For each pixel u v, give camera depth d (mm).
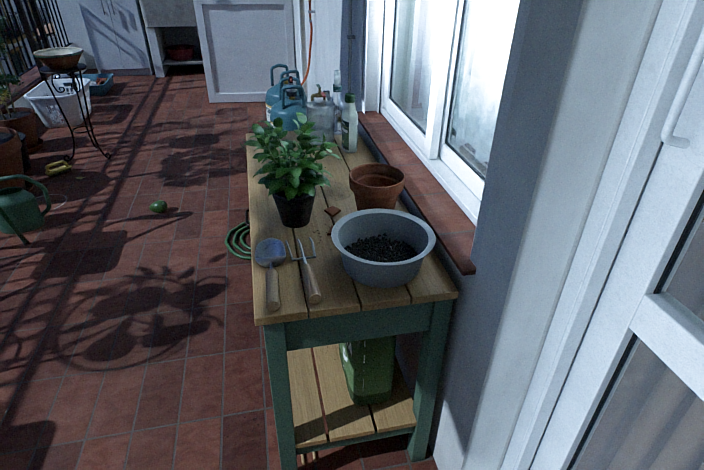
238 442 1420
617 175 709
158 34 5053
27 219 2387
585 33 607
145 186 2876
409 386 1575
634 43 630
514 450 1126
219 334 1808
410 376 1549
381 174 1269
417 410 1249
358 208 1224
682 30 579
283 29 4094
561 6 624
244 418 1492
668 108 636
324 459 1378
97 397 1551
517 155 768
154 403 1535
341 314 995
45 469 1339
